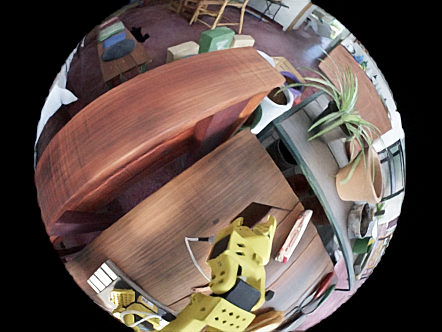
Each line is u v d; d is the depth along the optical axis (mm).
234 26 1833
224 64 266
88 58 1090
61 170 146
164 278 277
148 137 198
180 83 231
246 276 134
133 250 278
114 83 1120
